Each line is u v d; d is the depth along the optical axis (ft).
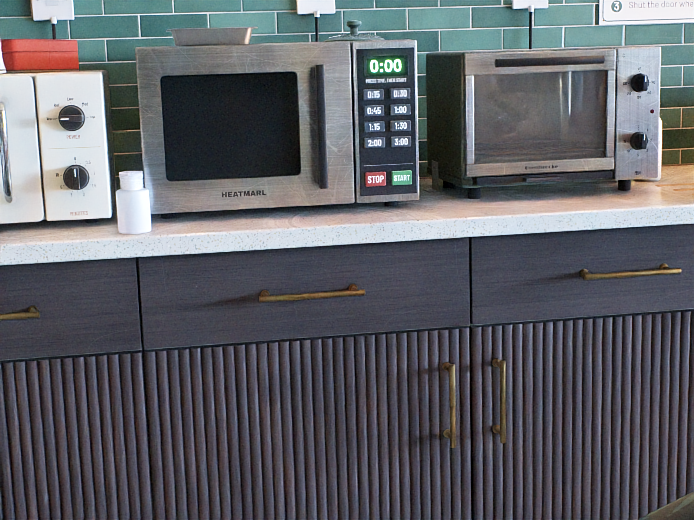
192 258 6.381
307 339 6.610
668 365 7.047
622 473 7.125
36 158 6.424
